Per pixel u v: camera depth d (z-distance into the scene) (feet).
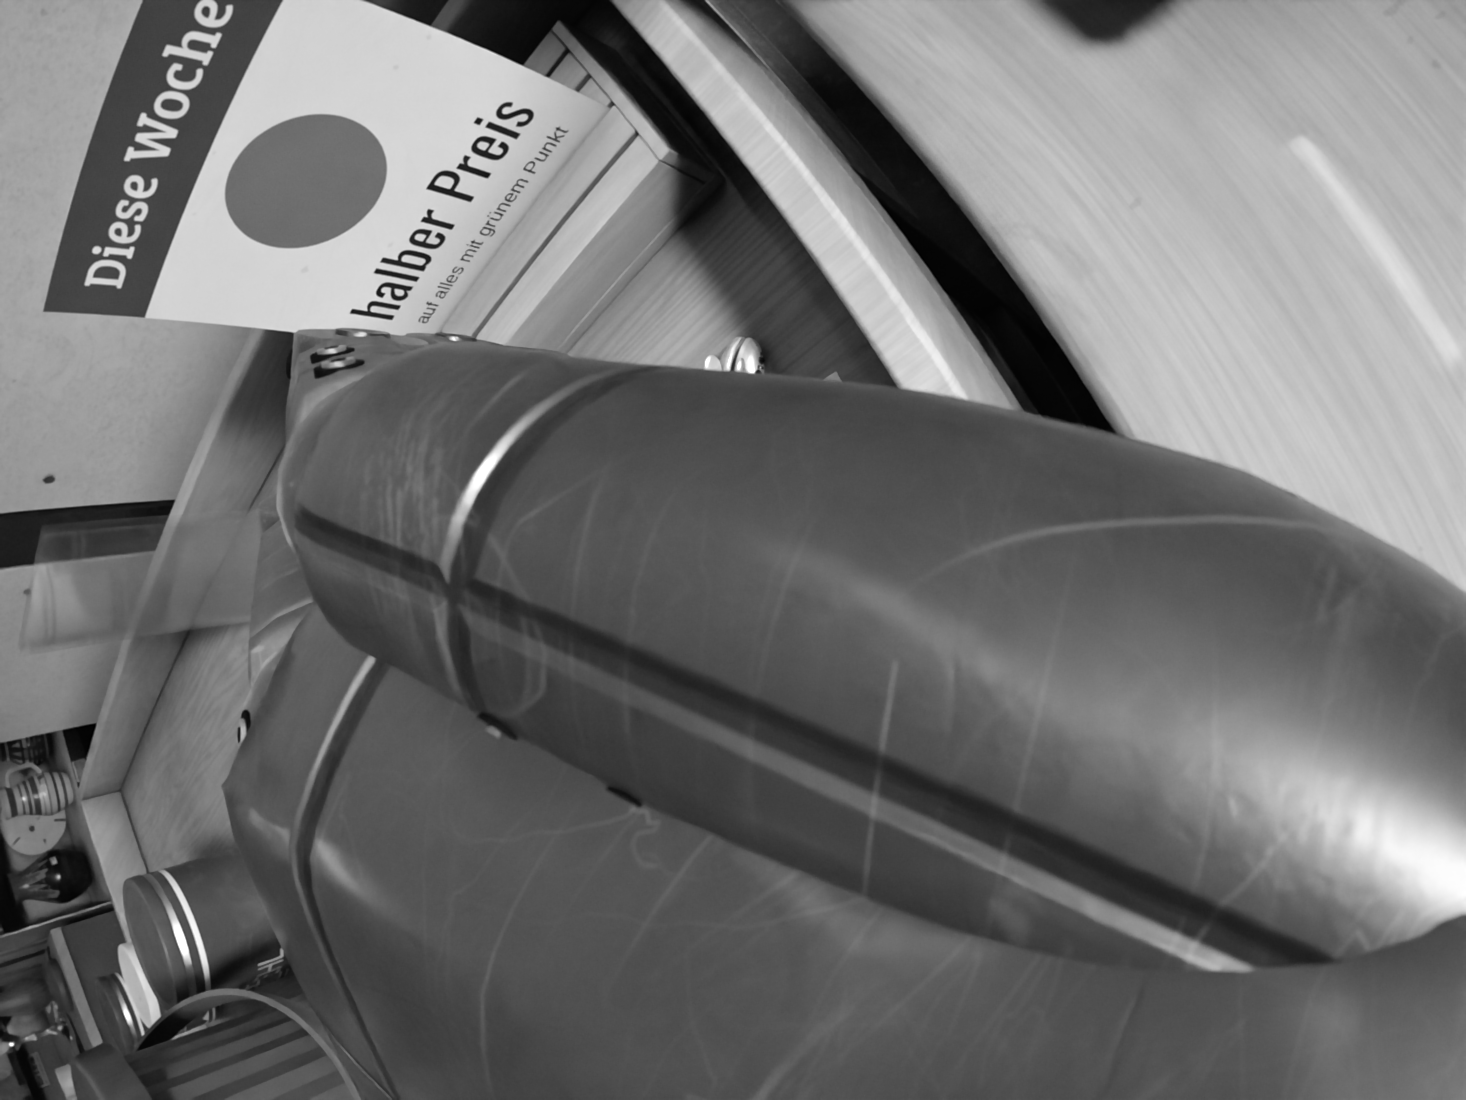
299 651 0.166
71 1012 5.577
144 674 2.503
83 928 5.492
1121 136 0.635
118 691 2.512
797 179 0.715
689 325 1.057
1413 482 0.546
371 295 1.070
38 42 0.769
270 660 0.190
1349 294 0.541
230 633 2.188
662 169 0.904
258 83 0.680
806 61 3.091
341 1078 1.277
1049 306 0.736
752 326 0.998
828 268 0.721
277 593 0.223
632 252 1.039
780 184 0.728
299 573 0.231
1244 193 0.577
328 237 0.935
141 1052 1.272
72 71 0.849
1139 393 0.701
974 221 0.766
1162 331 0.670
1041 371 2.306
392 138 0.833
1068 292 0.719
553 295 1.057
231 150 0.743
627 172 0.919
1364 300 0.533
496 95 0.834
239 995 1.394
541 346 1.157
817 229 0.717
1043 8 0.633
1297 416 0.606
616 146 0.920
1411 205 0.473
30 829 6.840
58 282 0.775
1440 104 0.416
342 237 0.946
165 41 0.578
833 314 0.924
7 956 6.110
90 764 2.951
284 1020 1.388
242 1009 2.817
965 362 0.748
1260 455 0.638
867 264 0.696
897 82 0.763
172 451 1.852
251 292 0.957
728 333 1.022
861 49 0.775
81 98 0.902
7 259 1.092
